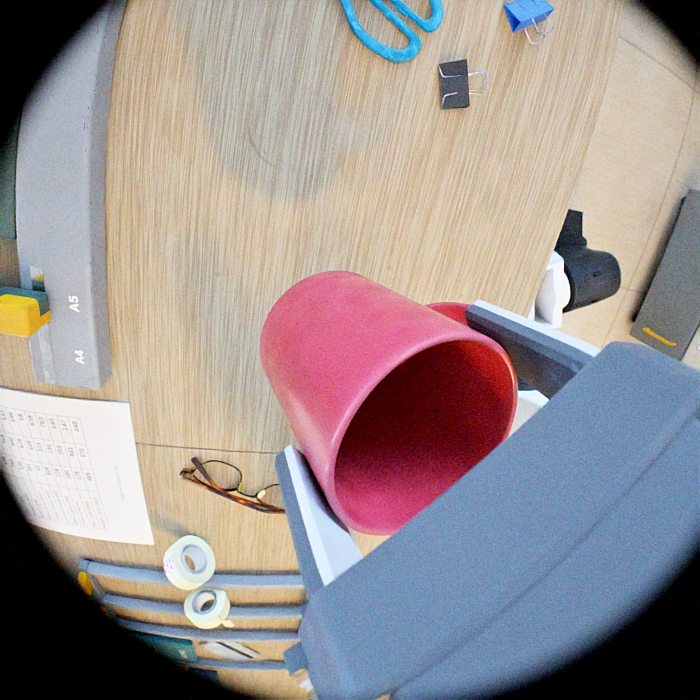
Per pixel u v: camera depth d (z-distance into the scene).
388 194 0.276
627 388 0.072
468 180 0.284
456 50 0.244
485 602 0.055
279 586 0.418
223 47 0.216
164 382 0.301
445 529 0.068
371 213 0.280
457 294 0.323
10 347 0.260
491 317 0.129
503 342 0.125
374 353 0.106
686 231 1.141
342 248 0.286
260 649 0.519
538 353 0.108
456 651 0.053
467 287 0.322
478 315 0.134
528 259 0.323
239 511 0.377
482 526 0.065
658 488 0.057
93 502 0.333
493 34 0.244
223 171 0.247
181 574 0.332
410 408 0.185
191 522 0.371
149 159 0.234
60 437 0.298
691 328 1.093
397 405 0.191
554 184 0.299
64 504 0.328
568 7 0.243
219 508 0.370
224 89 0.227
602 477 0.062
